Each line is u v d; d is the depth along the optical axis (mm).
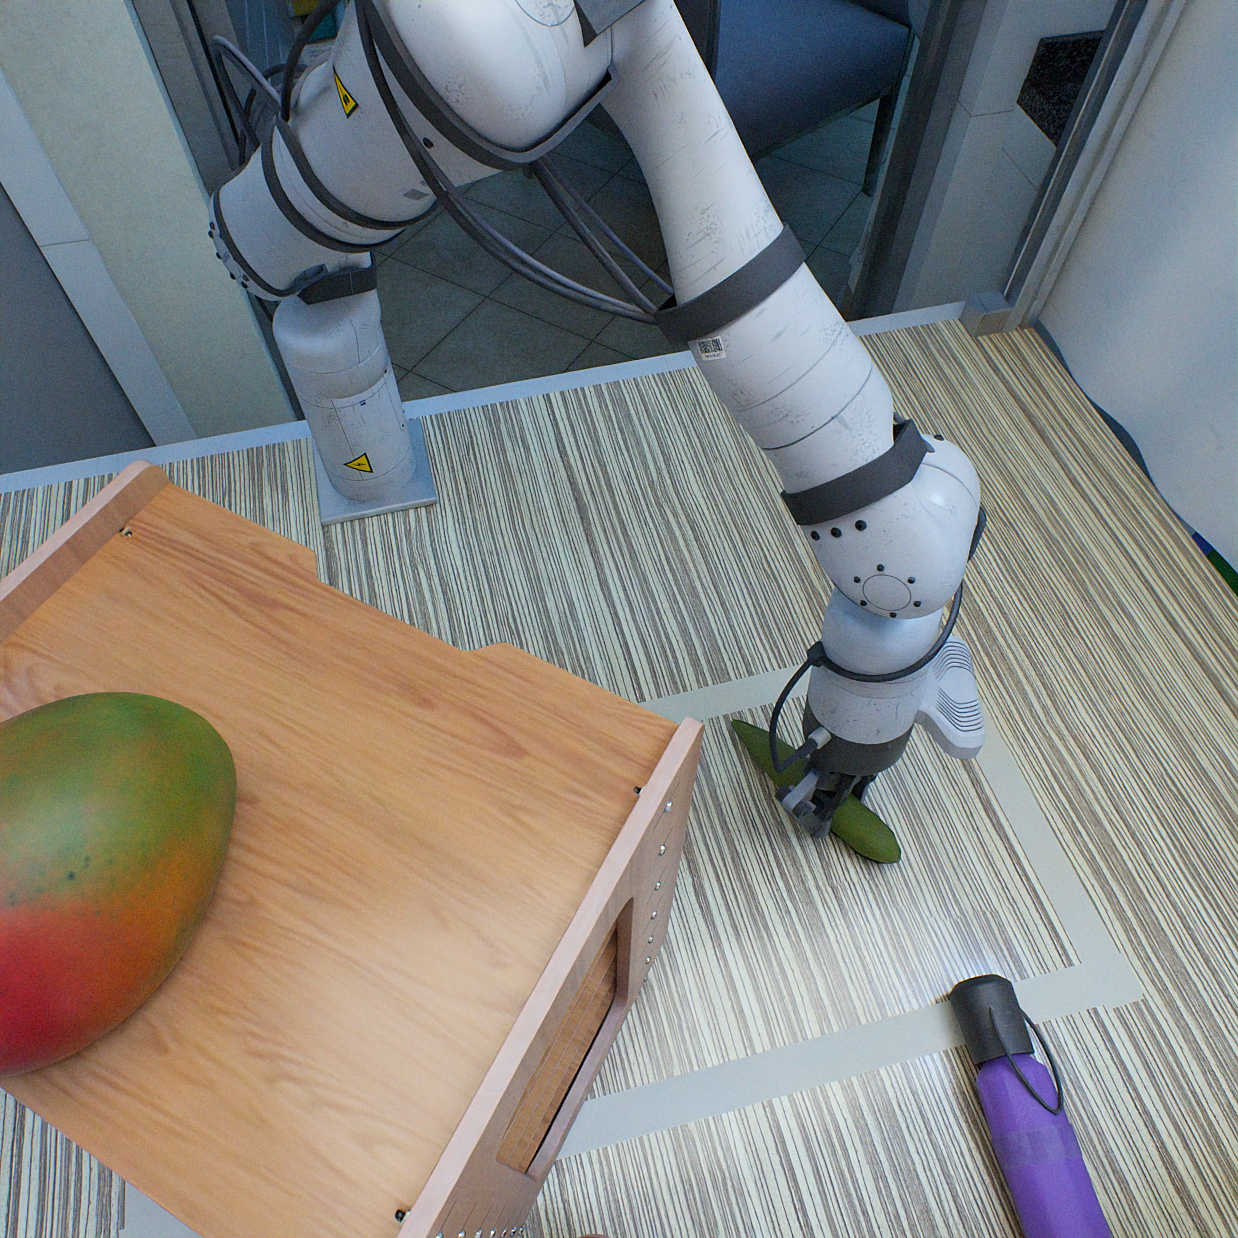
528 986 369
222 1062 353
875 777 742
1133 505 970
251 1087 349
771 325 424
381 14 345
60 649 453
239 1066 353
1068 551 937
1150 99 898
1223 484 903
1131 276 958
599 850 399
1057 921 737
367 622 462
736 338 429
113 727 336
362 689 441
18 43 924
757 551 936
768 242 417
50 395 1347
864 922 736
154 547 487
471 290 2278
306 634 458
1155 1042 689
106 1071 352
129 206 1081
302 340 795
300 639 456
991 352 1097
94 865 306
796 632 883
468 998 366
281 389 1359
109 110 993
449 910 385
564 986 356
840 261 2343
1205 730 828
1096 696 847
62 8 909
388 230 549
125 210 1083
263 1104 346
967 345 1104
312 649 453
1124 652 872
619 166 2568
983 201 1356
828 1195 636
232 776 377
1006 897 747
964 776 804
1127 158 942
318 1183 332
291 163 519
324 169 491
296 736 428
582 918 364
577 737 428
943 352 1097
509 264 434
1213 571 924
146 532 492
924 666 571
